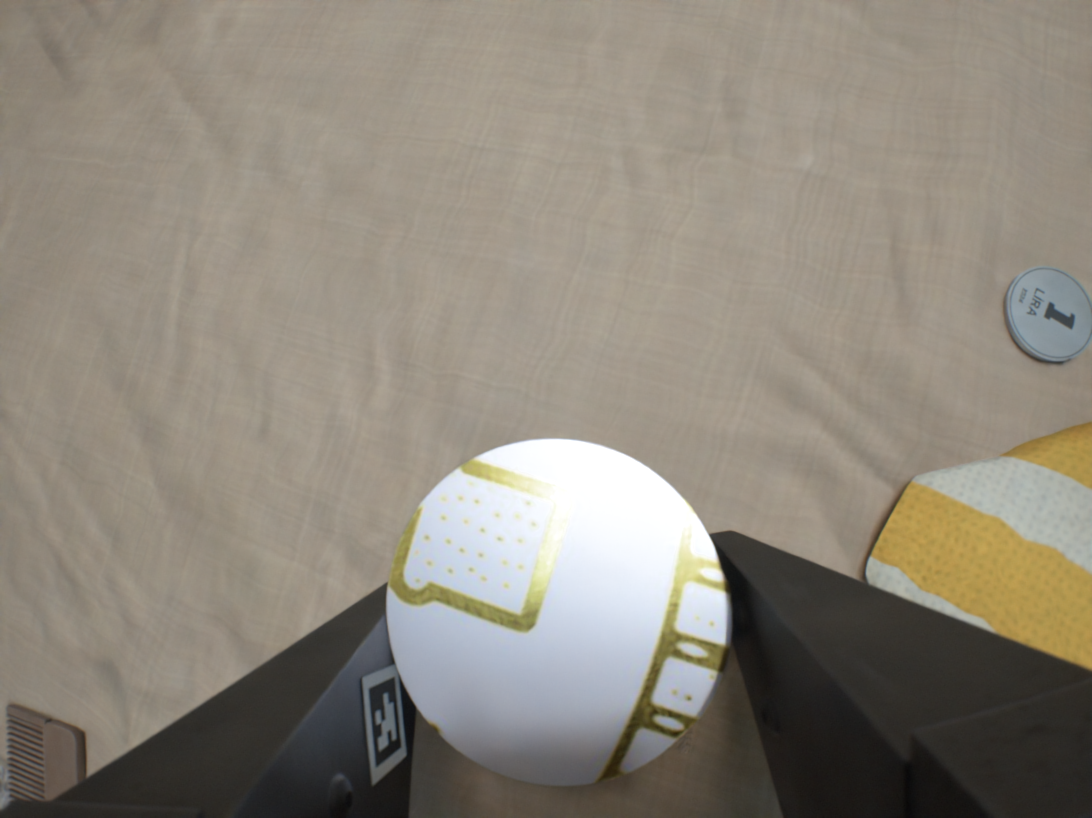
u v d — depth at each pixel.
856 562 0.133
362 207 0.170
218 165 0.183
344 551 0.155
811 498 0.137
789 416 0.141
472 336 0.153
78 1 0.218
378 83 0.176
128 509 0.171
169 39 0.199
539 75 0.166
